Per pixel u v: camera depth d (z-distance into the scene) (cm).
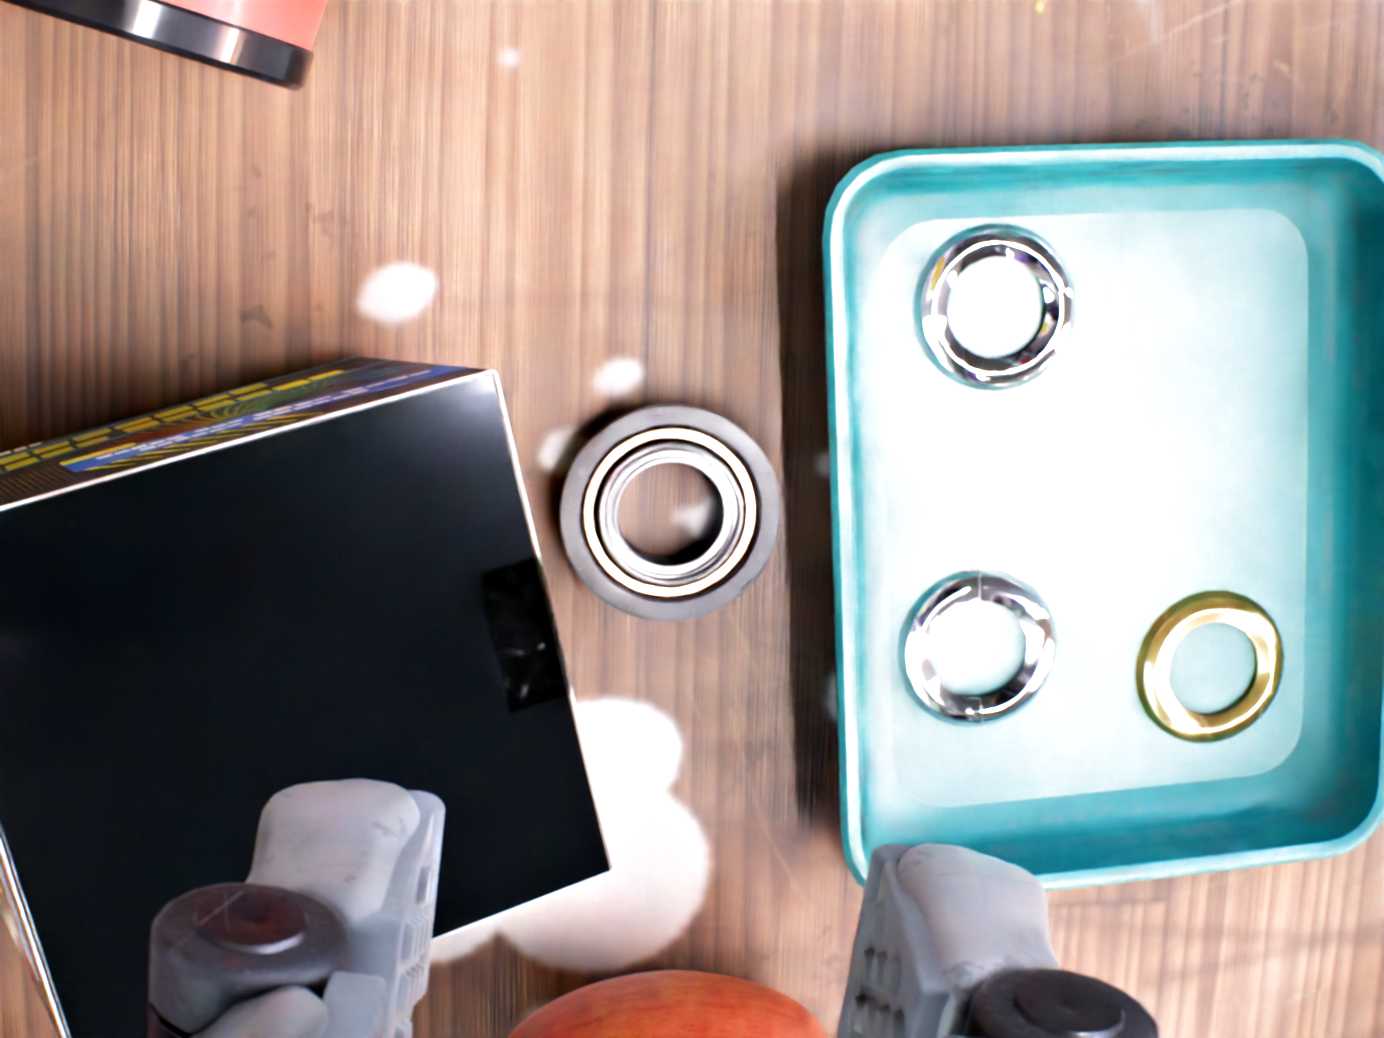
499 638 25.4
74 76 29.0
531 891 26.0
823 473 31.8
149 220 29.5
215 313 29.9
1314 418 32.4
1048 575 32.2
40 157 29.1
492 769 25.6
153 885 23.6
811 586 32.1
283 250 29.9
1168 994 34.5
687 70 30.3
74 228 29.4
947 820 32.7
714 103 30.5
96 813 23.3
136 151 29.3
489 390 25.0
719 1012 29.0
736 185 30.8
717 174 30.7
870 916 15.0
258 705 24.1
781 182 30.8
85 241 29.4
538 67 30.0
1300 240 31.8
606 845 26.4
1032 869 31.9
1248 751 33.4
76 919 23.2
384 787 14.8
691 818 32.5
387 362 28.4
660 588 31.1
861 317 30.9
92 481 22.9
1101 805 33.0
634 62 30.2
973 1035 12.9
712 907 32.9
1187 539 32.5
